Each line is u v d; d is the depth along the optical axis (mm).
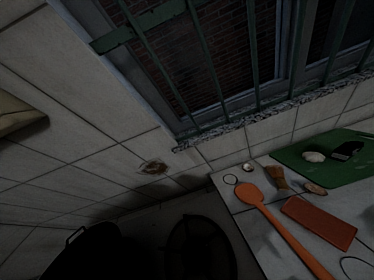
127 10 181
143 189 522
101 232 421
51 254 536
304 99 327
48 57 189
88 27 239
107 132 299
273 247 264
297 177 370
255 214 329
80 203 503
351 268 208
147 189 528
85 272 362
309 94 338
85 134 292
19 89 210
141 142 342
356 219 253
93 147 322
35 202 440
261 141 445
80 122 270
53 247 553
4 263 433
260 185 392
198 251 319
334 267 215
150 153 379
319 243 245
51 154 313
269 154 475
